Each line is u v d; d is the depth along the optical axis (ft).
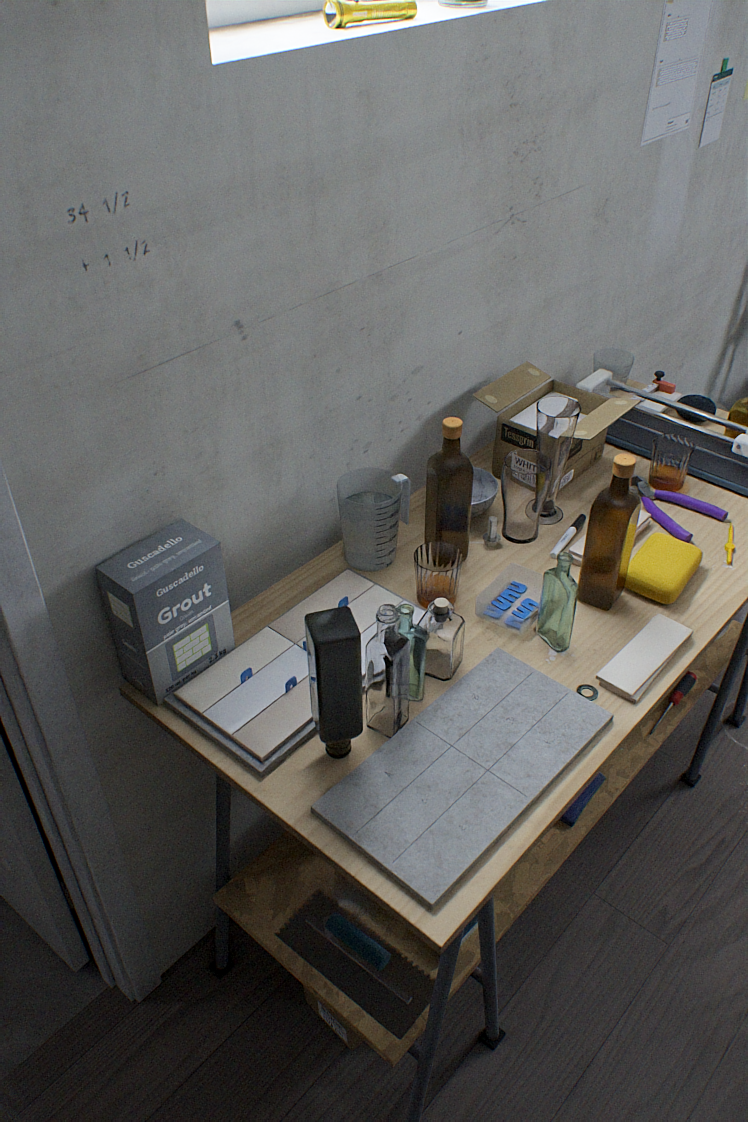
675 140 6.576
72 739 4.390
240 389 4.328
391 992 4.913
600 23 5.288
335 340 4.695
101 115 3.246
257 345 4.292
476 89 4.709
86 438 3.777
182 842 5.552
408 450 5.632
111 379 3.749
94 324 3.580
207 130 3.601
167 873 5.569
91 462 3.848
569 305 6.408
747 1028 5.721
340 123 4.108
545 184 5.552
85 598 4.140
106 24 3.125
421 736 4.136
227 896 5.367
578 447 5.665
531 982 5.957
